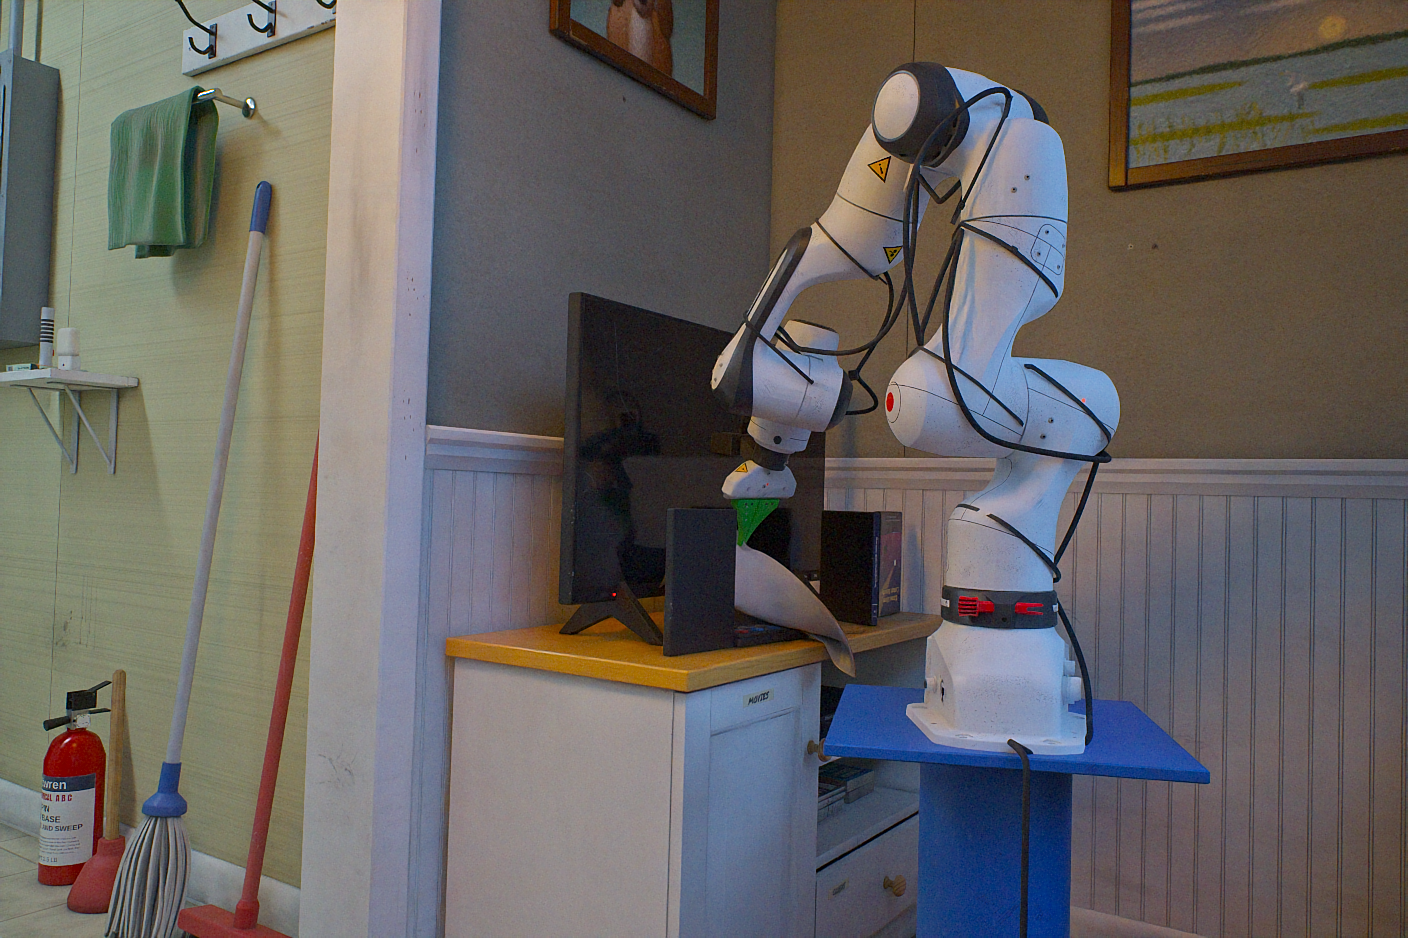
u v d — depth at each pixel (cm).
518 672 142.3
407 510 144.9
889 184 124.7
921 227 208.7
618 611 150.3
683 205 201.1
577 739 136.2
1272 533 172.0
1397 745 161.4
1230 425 176.6
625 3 184.4
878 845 173.1
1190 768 94.1
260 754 191.7
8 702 245.8
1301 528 169.7
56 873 205.4
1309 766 167.8
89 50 237.5
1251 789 172.1
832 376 138.5
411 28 145.4
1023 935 92.9
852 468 212.6
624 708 132.2
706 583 141.7
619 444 150.8
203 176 200.2
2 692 247.7
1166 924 178.4
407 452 144.8
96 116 234.5
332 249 151.1
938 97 110.8
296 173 193.0
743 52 218.5
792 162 225.6
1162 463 180.2
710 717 131.9
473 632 156.5
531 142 166.7
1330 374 168.9
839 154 219.4
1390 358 164.5
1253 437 174.6
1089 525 188.0
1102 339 188.6
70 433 235.0
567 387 144.3
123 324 224.4
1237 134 176.9
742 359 135.4
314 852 147.7
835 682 207.7
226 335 203.2
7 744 245.2
